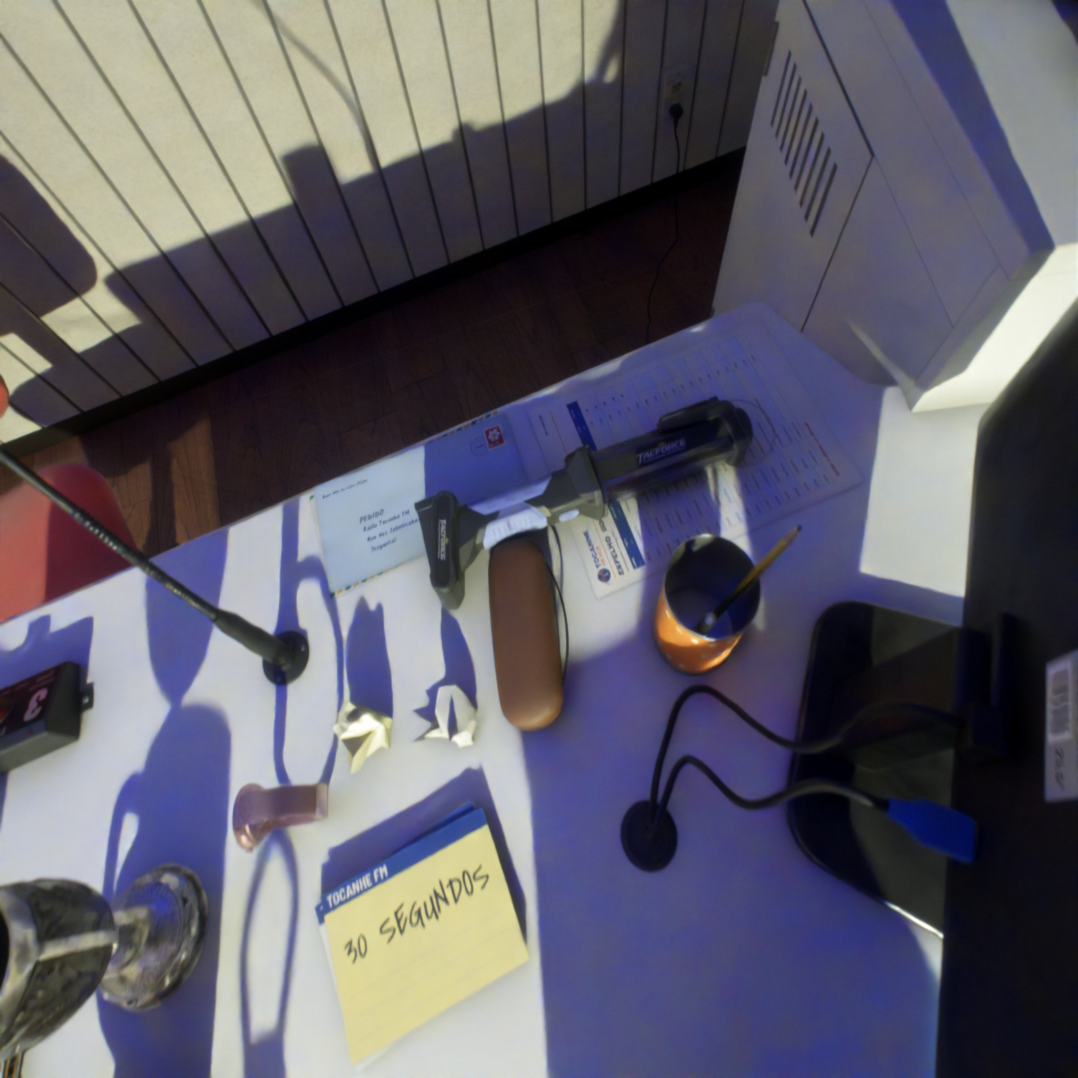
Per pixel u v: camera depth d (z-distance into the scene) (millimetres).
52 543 981
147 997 446
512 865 468
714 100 1642
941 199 519
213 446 1636
